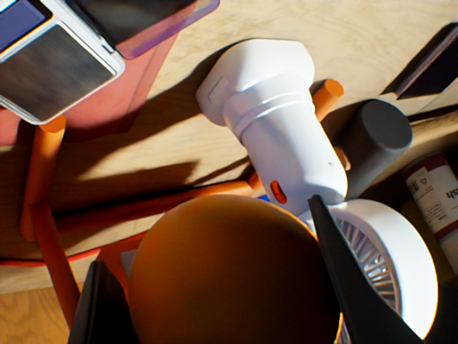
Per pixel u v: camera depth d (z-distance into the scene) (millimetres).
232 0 312
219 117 373
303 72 366
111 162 425
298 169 333
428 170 752
